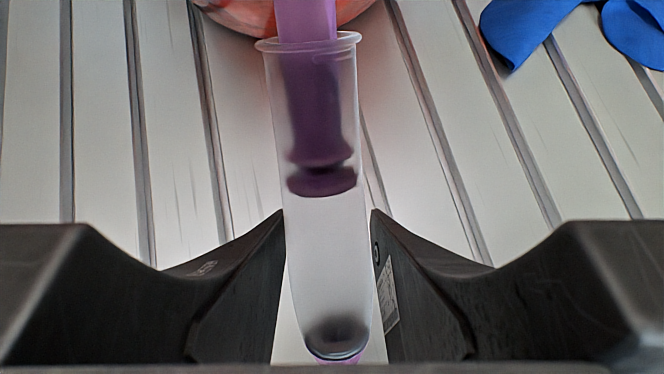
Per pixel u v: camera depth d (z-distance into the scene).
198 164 0.275
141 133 0.299
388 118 0.281
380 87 0.289
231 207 0.263
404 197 0.261
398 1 0.315
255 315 0.094
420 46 0.300
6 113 0.295
